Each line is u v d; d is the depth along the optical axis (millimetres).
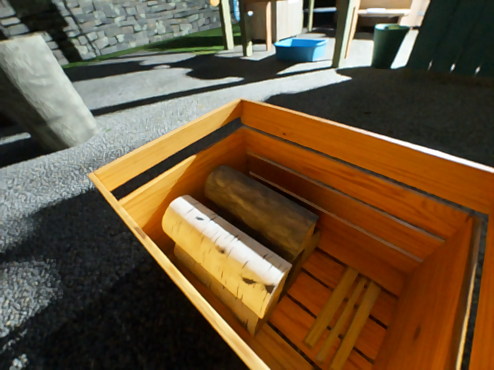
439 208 324
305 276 468
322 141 404
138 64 2323
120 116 1254
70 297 483
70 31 2799
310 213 370
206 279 427
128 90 1628
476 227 280
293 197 571
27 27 2494
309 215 365
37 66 818
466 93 1106
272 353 372
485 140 788
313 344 369
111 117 1257
